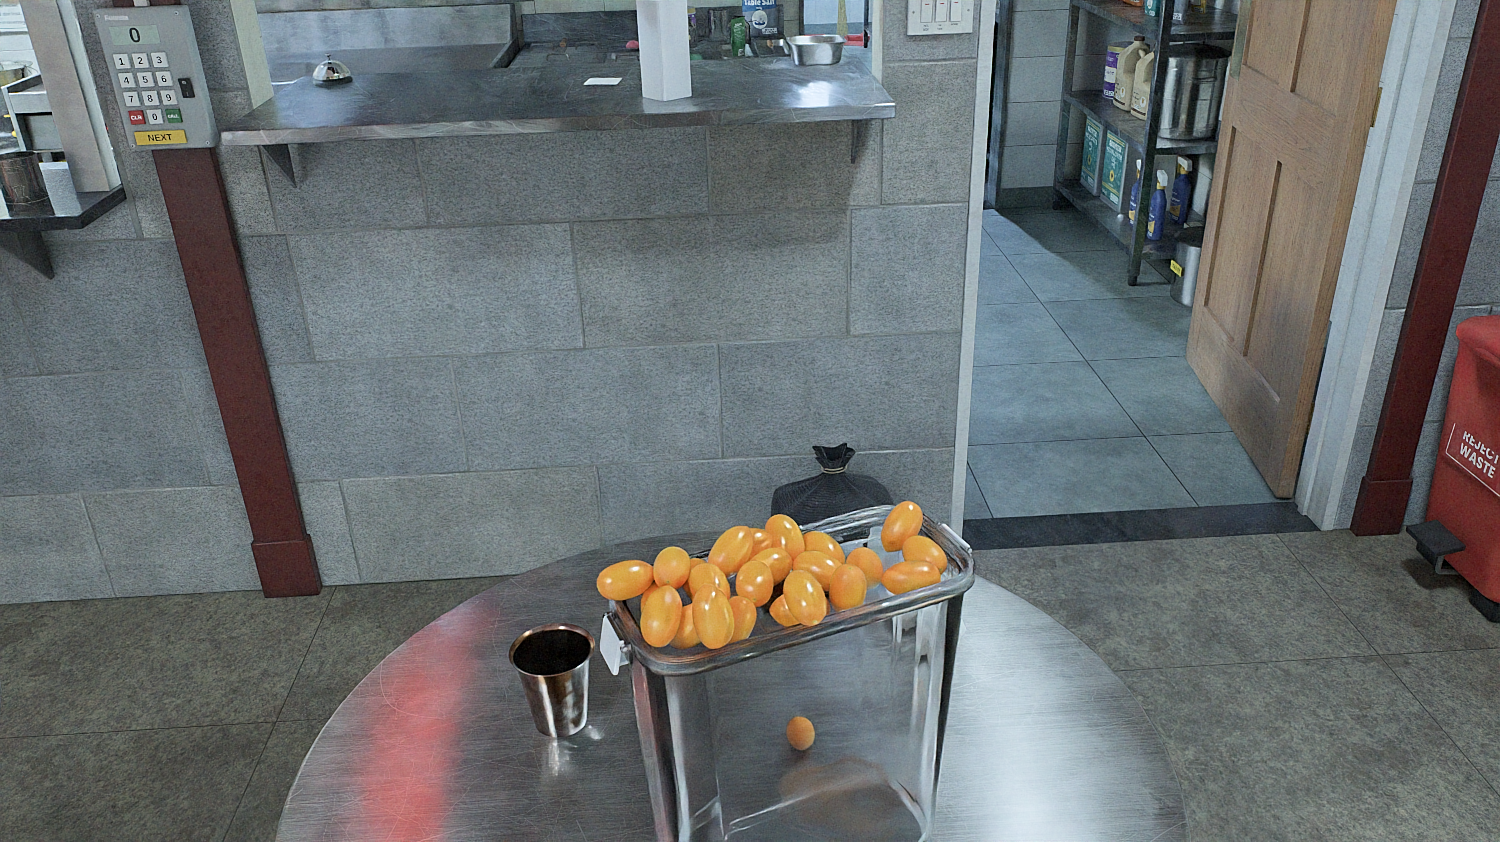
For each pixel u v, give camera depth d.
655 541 1.227
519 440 2.775
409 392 2.703
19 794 2.317
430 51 4.930
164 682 2.614
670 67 2.318
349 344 2.641
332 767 0.942
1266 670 2.541
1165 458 3.388
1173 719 2.412
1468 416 2.665
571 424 2.763
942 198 2.564
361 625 2.782
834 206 2.560
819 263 2.617
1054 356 4.051
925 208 2.572
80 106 2.346
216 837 2.202
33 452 2.718
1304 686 2.491
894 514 0.787
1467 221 2.626
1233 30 4.213
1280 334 3.174
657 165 2.495
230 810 2.262
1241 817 2.172
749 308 2.657
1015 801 0.888
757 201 2.544
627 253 2.581
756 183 2.526
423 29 5.031
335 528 2.856
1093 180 5.257
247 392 2.647
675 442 2.801
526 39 5.102
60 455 2.726
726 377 2.732
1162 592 2.806
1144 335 4.191
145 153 2.424
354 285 2.579
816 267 2.621
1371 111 2.688
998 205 5.584
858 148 2.504
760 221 2.565
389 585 2.928
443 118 2.255
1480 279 2.726
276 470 2.740
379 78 2.651
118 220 2.484
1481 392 2.611
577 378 2.710
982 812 0.879
